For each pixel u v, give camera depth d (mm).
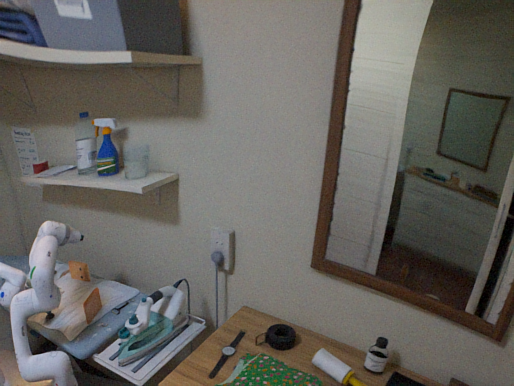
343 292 1125
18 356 966
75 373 1354
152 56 696
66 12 688
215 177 1084
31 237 1798
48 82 1105
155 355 1191
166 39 746
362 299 1107
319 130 850
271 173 995
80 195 1407
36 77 1118
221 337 1209
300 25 679
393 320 1095
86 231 1527
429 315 1025
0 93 1258
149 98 980
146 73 922
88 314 1230
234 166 1032
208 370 1102
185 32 797
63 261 1757
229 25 742
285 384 1041
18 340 961
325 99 783
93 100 1068
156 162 1140
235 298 1347
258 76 807
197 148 1042
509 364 966
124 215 1359
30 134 1316
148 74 922
